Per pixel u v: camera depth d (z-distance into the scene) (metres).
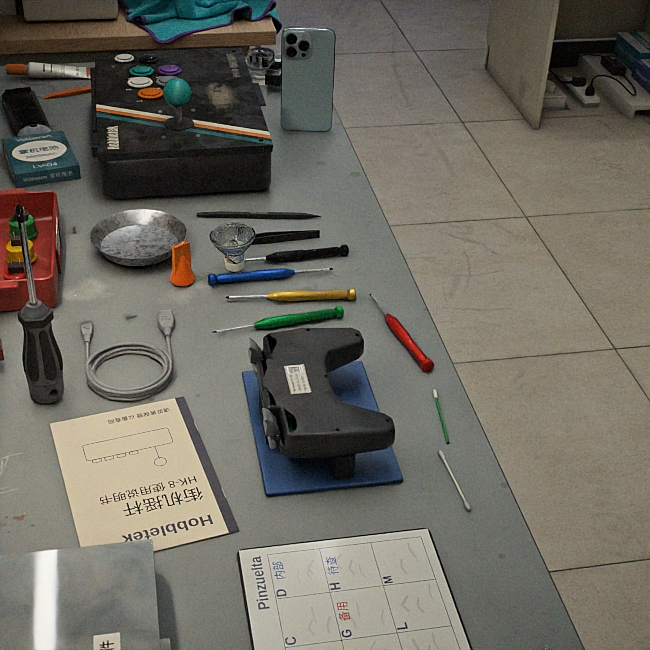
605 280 2.637
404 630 0.789
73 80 1.596
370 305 1.137
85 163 1.380
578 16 3.694
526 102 3.373
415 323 1.113
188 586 0.818
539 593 0.824
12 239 1.156
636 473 2.073
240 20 1.770
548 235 2.806
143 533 0.859
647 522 1.967
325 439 0.883
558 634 0.793
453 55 3.820
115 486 0.901
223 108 1.371
